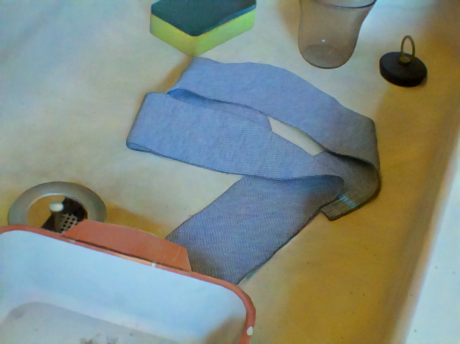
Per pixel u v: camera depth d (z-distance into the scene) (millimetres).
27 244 524
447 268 428
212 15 779
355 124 713
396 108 751
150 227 605
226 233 604
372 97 760
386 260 596
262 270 584
